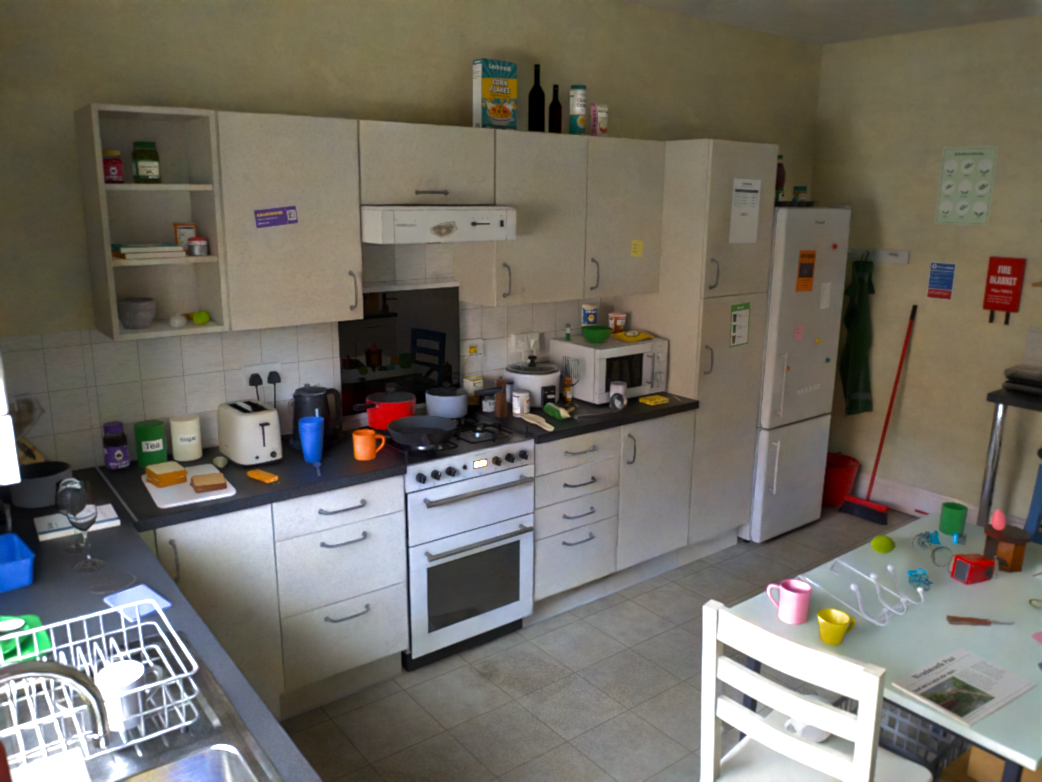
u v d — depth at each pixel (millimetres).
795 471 4442
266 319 2804
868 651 2010
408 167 3024
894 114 4641
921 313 4680
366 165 2920
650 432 3729
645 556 3881
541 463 3349
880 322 4889
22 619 1788
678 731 2867
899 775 1989
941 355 4620
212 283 2775
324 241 2878
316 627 2843
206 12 2784
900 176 4665
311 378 3288
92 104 2368
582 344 3796
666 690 3110
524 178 3359
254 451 2837
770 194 3935
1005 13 3972
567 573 3572
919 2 3810
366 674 3093
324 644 2876
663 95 4191
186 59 2775
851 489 5008
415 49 3292
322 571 2815
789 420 4308
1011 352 4314
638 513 3788
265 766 1347
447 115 3442
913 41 4493
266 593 2699
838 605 2242
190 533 2501
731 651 3383
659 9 4060
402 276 3453
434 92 3384
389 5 3187
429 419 3261
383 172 2966
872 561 2518
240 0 2844
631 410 3679
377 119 3252
